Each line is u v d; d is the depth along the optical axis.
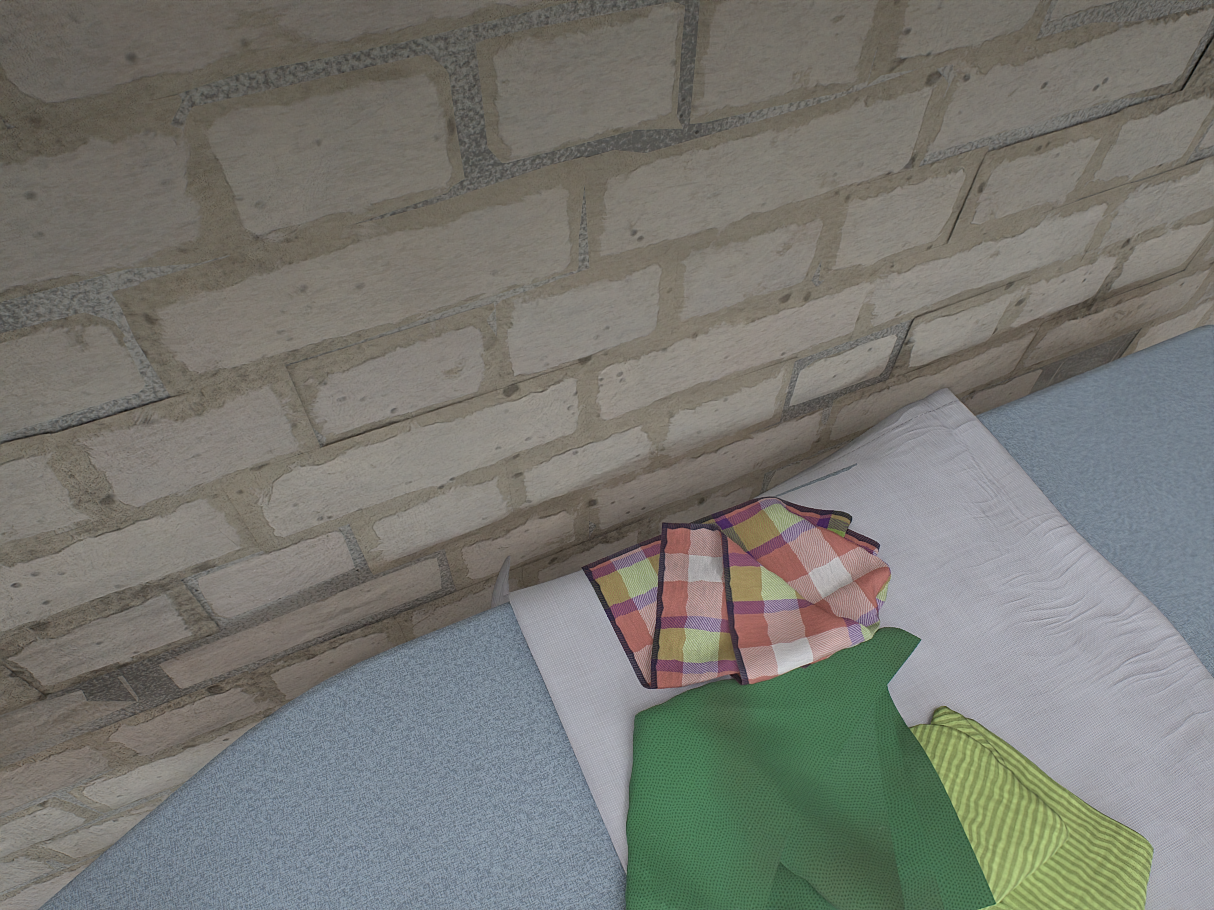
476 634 0.550
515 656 0.542
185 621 0.580
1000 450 0.631
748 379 0.651
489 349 0.509
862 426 0.792
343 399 0.487
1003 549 0.590
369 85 0.357
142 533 0.498
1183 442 0.648
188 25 0.311
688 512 0.776
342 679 0.532
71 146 0.327
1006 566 0.583
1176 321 0.922
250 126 0.348
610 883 0.469
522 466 0.611
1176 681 0.539
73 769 0.663
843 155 0.508
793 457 0.786
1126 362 0.693
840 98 0.477
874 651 0.533
